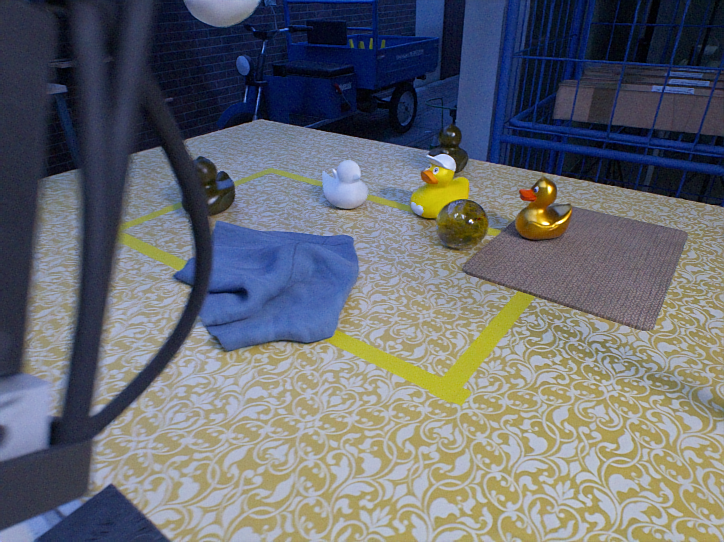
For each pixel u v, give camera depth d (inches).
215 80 155.36
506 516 12.77
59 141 122.52
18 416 4.53
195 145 43.10
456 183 29.20
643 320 19.70
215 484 13.72
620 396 16.37
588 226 27.29
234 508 13.08
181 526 12.67
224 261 23.94
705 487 13.39
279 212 30.09
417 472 13.96
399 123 176.31
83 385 4.76
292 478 13.85
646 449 14.51
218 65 154.71
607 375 17.25
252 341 18.43
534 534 12.34
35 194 4.37
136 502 13.28
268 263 22.84
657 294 21.31
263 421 15.68
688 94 38.21
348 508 13.03
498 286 22.40
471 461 14.25
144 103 5.44
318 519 12.78
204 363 18.14
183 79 146.00
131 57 4.59
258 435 15.20
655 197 31.21
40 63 4.20
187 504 13.21
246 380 17.33
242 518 12.83
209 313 19.63
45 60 4.23
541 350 18.48
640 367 17.58
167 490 13.58
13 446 4.54
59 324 20.40
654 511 12.82
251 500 13.28
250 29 140.14
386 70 157.62
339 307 19.84
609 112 41.49
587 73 47.49
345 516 12.84
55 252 25.99
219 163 38.61
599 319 20.10
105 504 11.67
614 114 41.36
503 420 15.56
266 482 13.75
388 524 12.63
